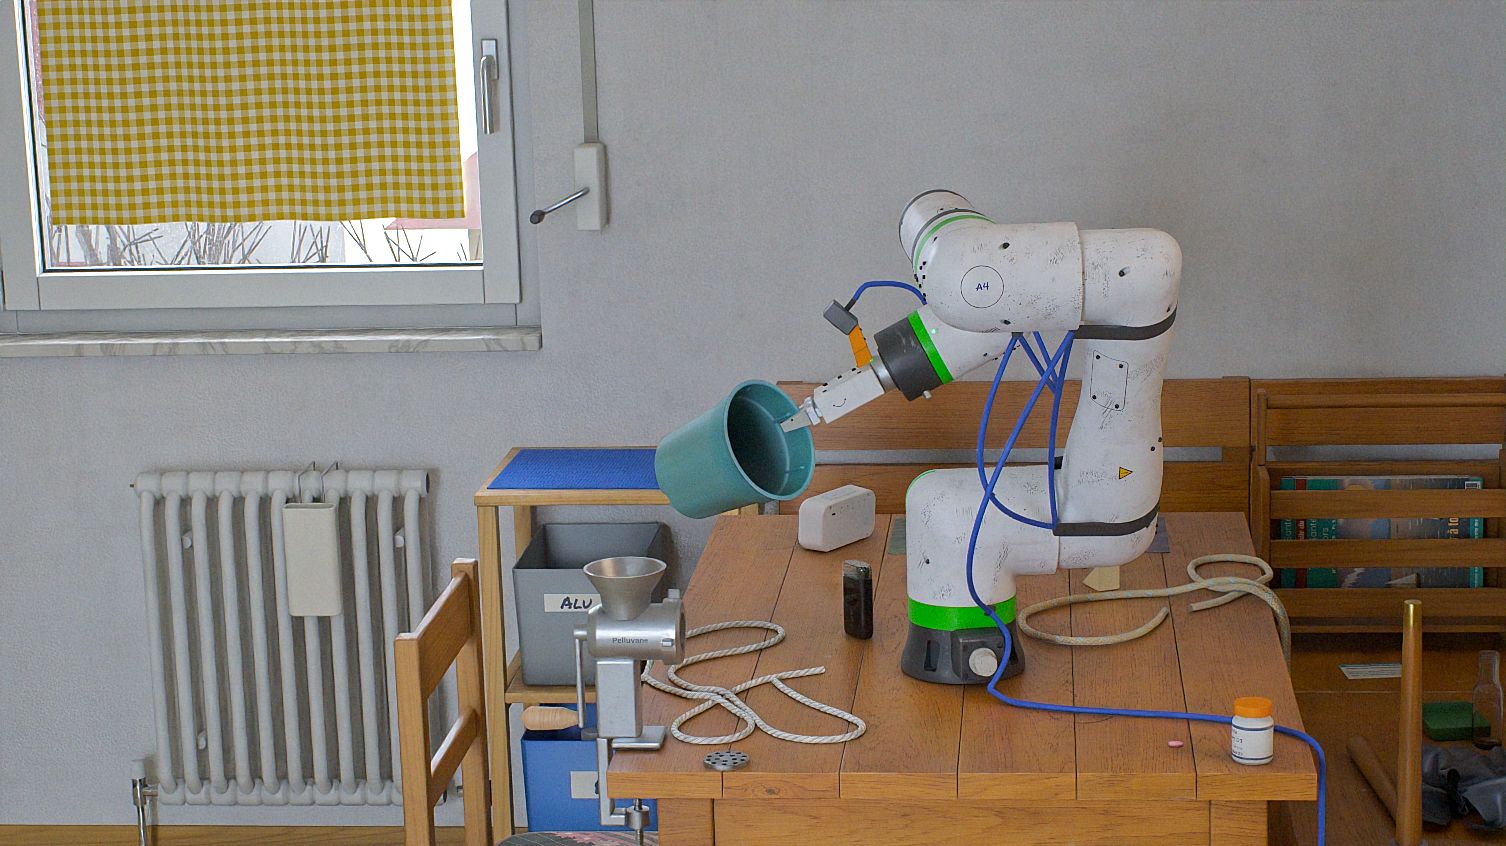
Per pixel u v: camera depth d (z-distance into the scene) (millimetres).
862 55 4827
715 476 3748
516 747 5143
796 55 4837
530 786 4802
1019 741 3394
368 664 4990
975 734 3423
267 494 4982
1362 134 4777
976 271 3295
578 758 4782
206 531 4977
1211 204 4825
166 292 5079
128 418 5082
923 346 3760
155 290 5080
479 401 5015
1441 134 4765
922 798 3303
